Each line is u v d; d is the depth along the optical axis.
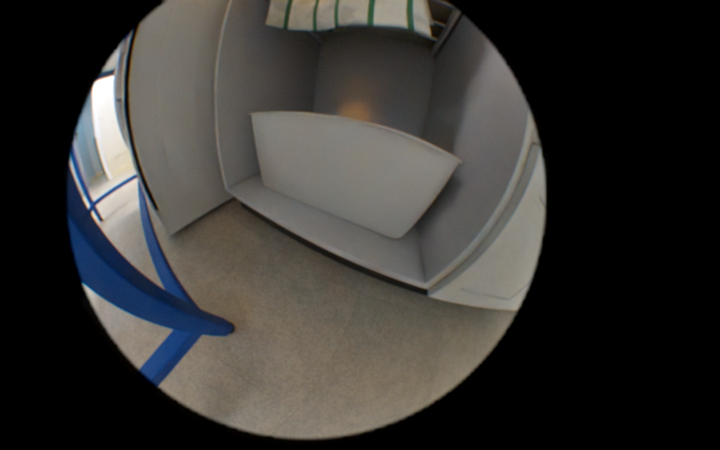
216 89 0.212
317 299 0.241
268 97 0.364
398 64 0.306
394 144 0.168
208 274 0.240
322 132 0.221
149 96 0.103
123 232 0.192
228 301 0.202
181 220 0.305
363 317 0.200
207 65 0.185
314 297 0.244
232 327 0.143
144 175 0.167
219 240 0.335
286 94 0.424
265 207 0.316
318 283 0.275
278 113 0.238
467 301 0.083
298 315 0.206
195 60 0.147
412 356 0.087
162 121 0.166
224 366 0.079
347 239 0.256
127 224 0.230
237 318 0.176
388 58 0.312
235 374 0.072
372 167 0.208
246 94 0.292
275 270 0.293
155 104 0.128
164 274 0.109
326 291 0.258
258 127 0.286
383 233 0.264
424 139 0.378
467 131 0.120
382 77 0.382
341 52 0.394
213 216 0.412
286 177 0.328
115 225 0.183
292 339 0.160
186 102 0.200
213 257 0.284
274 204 0.331
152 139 0.161
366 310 0.214
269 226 0.418
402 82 0.346
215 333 0.101
